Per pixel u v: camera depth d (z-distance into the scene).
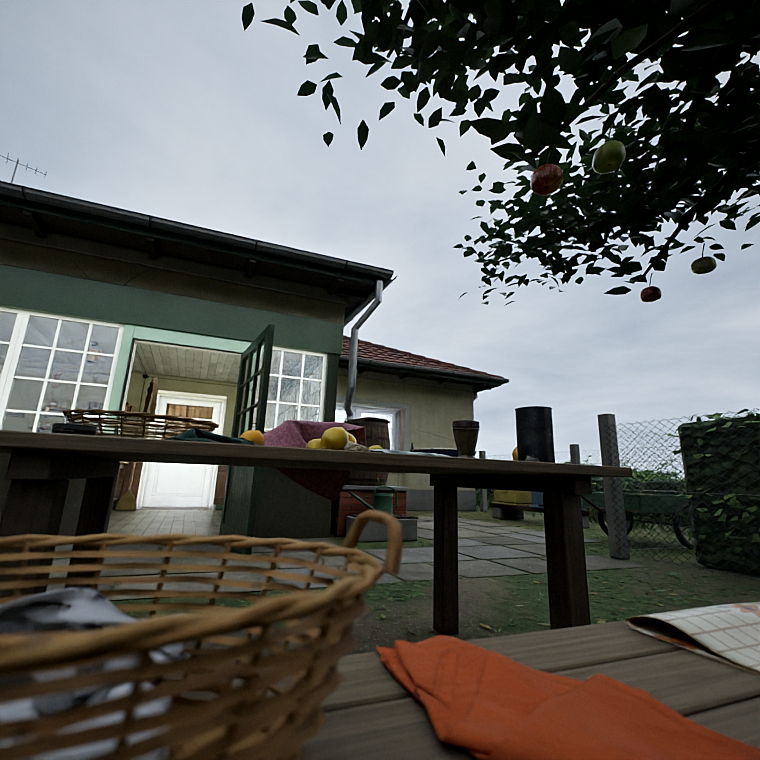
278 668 0.219
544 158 1.054
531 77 1.775
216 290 3.961
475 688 0.380
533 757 0.276
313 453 0.807
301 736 0.235
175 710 0.178
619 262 2.353
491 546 3.664
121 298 3.637
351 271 4.101
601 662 0.468
